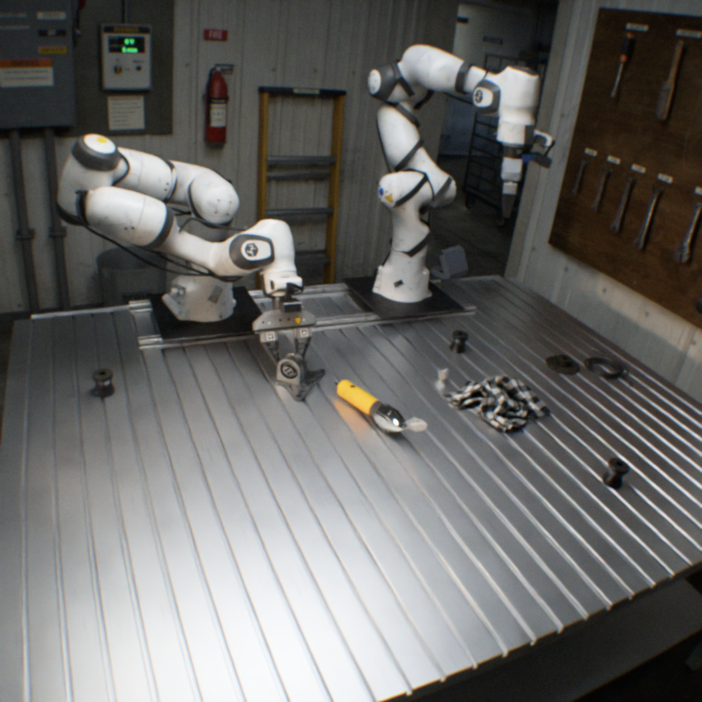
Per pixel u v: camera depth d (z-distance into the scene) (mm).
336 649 835
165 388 1380
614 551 1049
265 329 1420
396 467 1216
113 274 2764
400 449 1269
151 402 1326
